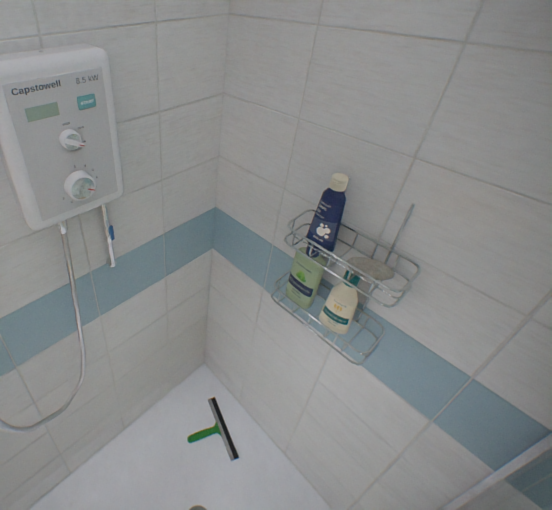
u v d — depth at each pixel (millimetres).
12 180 609
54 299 892
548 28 442
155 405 1566
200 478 1343
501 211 549
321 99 727
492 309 611
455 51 523
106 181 715
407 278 703
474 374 679
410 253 693
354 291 757
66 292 908
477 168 554
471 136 546
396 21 570
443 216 620
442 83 551
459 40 515
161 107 833
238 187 1043
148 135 846
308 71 729
